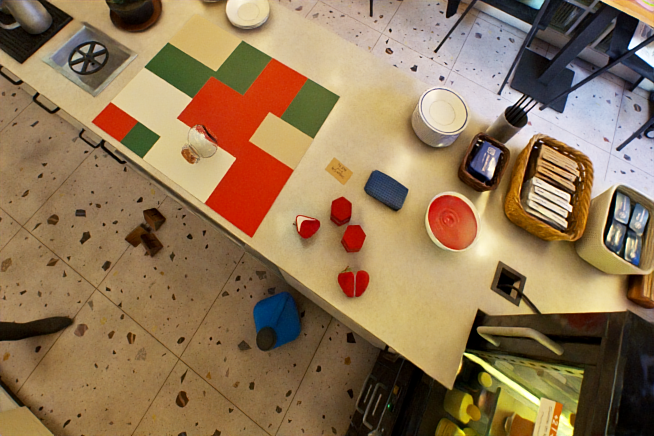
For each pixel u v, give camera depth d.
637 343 0.363
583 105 2.058
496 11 2.276
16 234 1.597
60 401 1.353
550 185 0.752
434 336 0.674
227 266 1.589
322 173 0.798
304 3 2.277
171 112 0.840
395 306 0.692
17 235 1.595
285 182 0.782
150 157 0.790
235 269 1.586
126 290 1.525
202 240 1.630
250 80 0.889
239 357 1.445
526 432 0.629
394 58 2.128
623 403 0.340
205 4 0.991
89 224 1.632
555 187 0.762
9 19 0.928
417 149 0.836
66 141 1.796
